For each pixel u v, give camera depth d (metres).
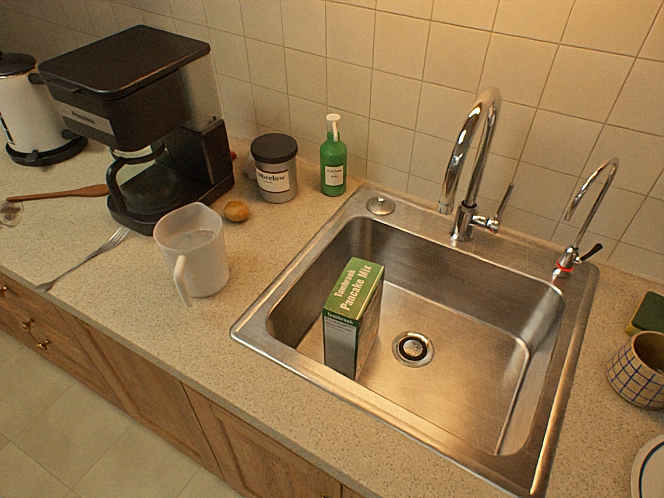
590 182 0.676
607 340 0.804
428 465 0.656
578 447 0.675
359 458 0.662
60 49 1.452
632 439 0.685
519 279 0.922
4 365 1.803
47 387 1.736
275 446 0.883
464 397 0.910
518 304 0.958
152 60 0.828
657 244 0.856
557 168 0.862
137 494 1.476
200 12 1.074
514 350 0.986
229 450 1.100
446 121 0.918
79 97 0.786
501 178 0.933
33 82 1.074
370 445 0.675
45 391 1.725
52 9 1.350
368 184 1.120
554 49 0.747
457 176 0.677
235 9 1.017
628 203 0.837
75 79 0.772
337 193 1.079
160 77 0.813
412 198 1.079
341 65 0.964
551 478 0.645
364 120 1.019
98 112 0.785
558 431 0.688
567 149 0.832
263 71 1.083
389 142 1.020
